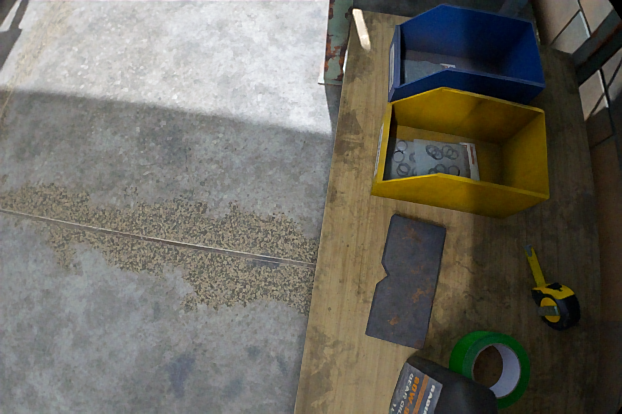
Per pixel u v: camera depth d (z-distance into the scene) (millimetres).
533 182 464
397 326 480
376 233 539
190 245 740
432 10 534
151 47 891
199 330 687
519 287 513
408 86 534
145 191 772
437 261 506
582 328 492
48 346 673
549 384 469
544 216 545
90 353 671
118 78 863
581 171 569
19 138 818
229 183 776
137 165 791
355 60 632
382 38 648
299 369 665
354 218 546
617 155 590
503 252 529
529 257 517
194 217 754
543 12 884
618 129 586
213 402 647
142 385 655
